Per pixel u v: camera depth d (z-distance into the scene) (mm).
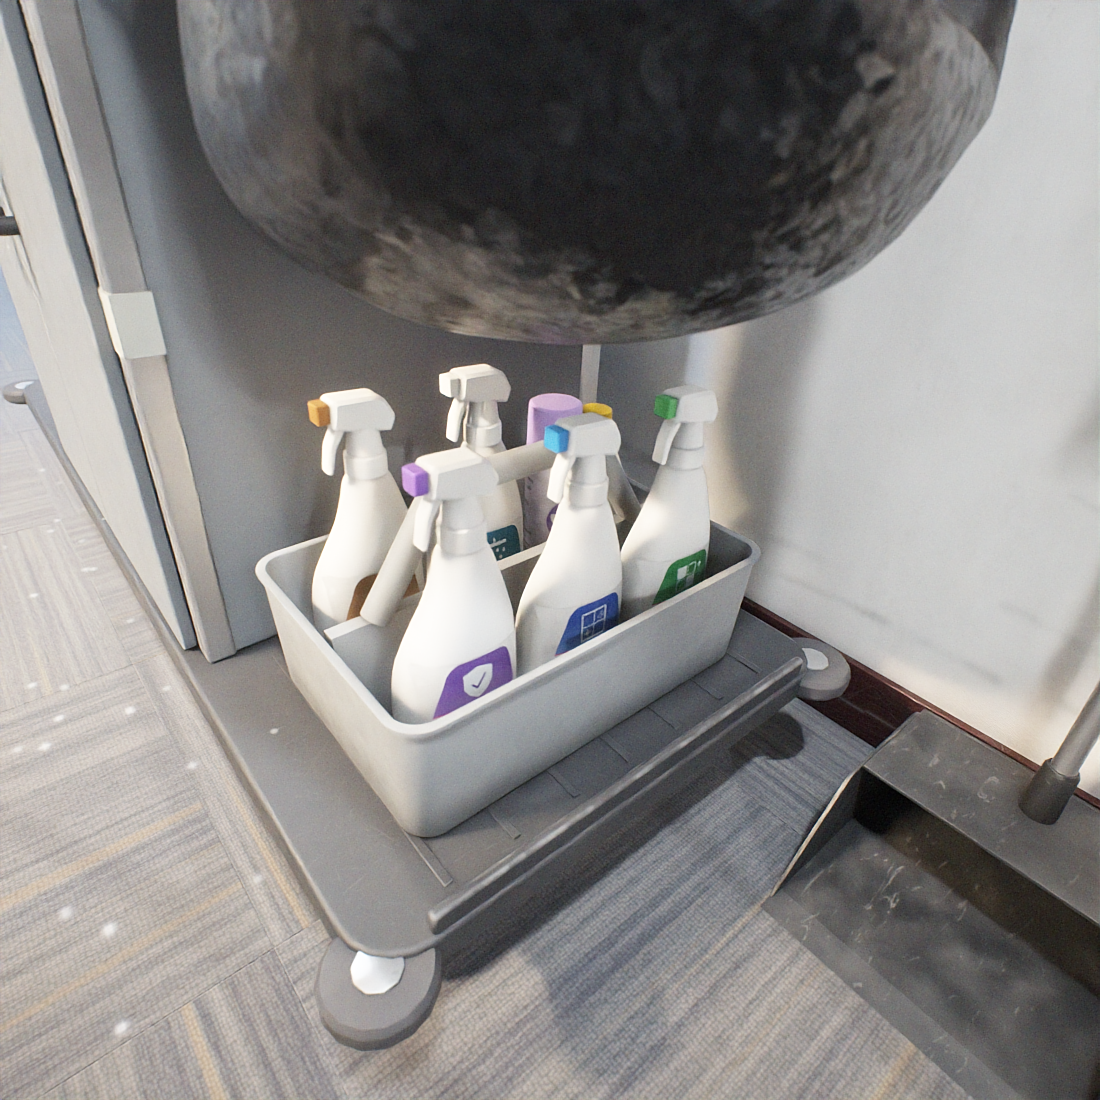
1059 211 604
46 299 700
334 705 587
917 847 779
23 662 980
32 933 667
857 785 754
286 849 547
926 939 691
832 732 927
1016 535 709
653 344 997
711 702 694
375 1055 592
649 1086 581
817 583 909
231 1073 577
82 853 738
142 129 499
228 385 611
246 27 272
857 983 656
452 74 249
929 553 783
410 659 523
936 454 745
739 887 735
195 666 709
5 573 1157
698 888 732
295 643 619
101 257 512
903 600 825
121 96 484
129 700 926
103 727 885
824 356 807
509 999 634
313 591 629
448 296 369
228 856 743
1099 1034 624
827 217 315
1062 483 664
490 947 672
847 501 841
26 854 735
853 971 664
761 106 265
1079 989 656
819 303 792
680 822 799
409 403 735
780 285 355
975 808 690
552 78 254
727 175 285
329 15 239
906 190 340
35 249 649
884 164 304
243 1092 567
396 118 259
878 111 277
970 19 414
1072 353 627
